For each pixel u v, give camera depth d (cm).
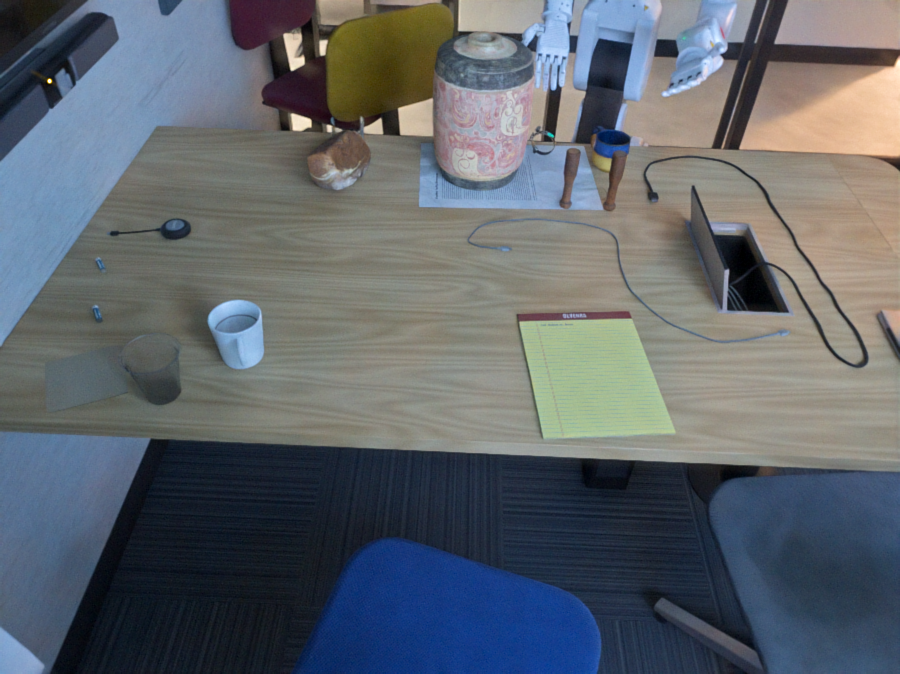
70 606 155.6
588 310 138.9
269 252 149.6
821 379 127.0
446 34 219.4
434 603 122.3
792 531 126.1
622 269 148.2
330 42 199.6
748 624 117.1
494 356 128.9
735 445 115.6
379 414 118.3
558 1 174.8
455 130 158.2
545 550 183.7
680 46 164.3
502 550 183.3
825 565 121.5
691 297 142.7
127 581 174.4
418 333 132.8
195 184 167.9
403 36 209.9
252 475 198.0
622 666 162.8
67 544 153.3
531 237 156.2
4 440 130.0
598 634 120.8
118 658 161.0
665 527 189.6
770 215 165.2
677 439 116.2
